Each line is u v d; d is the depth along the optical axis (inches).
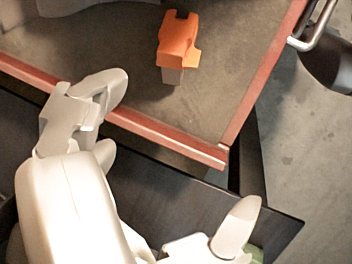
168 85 13.56
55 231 4.22
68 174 4.95
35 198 4.48
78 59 13.54
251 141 27.45
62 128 5.87
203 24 12.44
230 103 13.55
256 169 23.72
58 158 5.12
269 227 18.20
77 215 4.50
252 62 12.79
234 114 13.88
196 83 13.39
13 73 13.18
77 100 6.68
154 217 18.80
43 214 4.33
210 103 13.65
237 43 12.57
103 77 7.75
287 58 48.41
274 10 11.90
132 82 13.68
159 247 19.72
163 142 13.60
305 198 57.49
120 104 14.12
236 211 6.99
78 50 13.38
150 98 13.86
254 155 25.49
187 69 13.21
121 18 12.68
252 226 6.69
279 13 11.91
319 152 53.70
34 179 4.69
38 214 4.33
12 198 11.55
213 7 12.14
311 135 52.70
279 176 56.30
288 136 53.25
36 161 4.95
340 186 55.77
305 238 61.13
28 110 17.07
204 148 13.99
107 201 4.92
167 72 12.10
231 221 6.62
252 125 30.53
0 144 18.26
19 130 17.66
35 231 4.27
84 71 13.72
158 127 13.91
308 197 57.34
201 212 18.26
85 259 4.17
